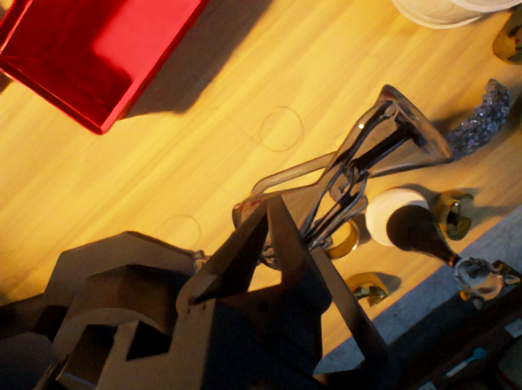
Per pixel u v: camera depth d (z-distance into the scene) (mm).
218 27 321
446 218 409
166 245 398
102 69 319
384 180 409
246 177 383
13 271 386
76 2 292
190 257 402
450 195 413
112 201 371
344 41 342
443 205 414
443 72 369
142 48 317
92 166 354
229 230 405
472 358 1344
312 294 95
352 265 451
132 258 390
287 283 93
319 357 165
